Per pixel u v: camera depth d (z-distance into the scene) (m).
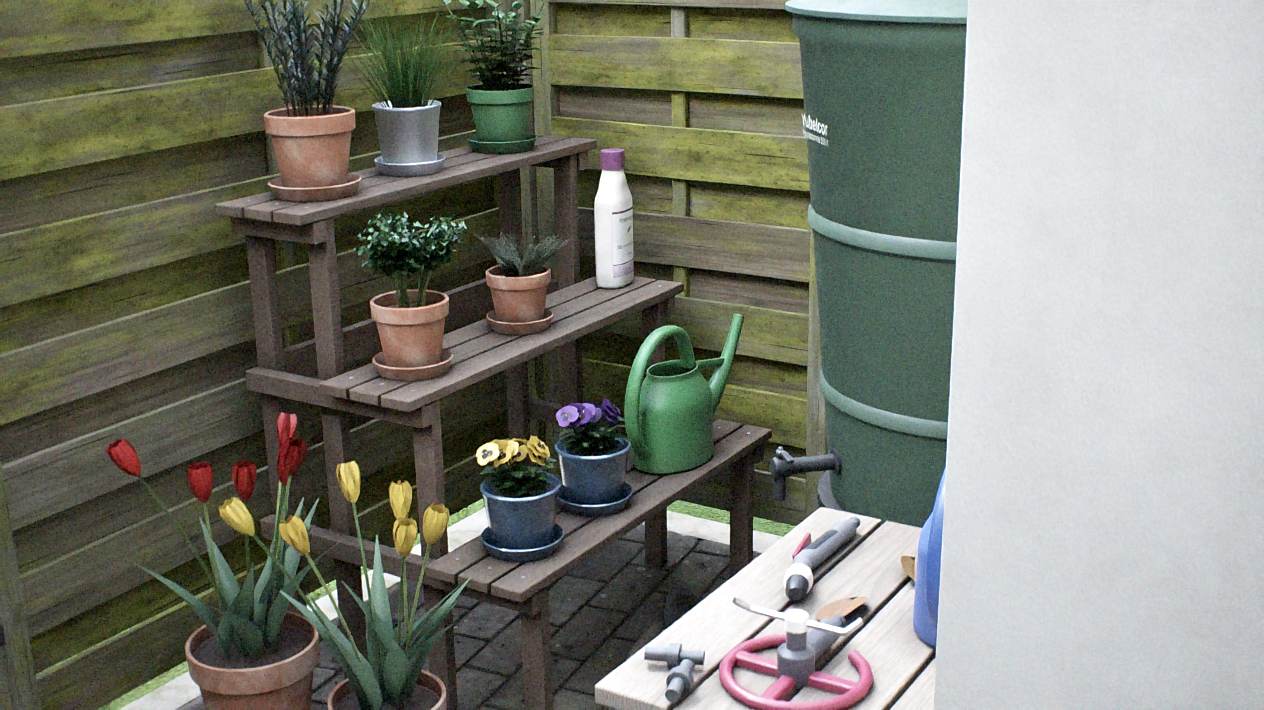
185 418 2.370
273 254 2.335
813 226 2.144
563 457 2.380
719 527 3.090
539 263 2.474
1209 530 1.089
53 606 2.199
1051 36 1.057
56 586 2.199
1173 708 1.141
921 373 2.033
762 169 2.760
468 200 2.960
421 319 2.215
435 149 2.485
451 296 2.748
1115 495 1.122
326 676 2.510
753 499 2.768
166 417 2.336
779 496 2.223
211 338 2.392
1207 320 1.050
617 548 2.994
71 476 2.194
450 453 3.032
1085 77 1.052
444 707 2.114
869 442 2.134
